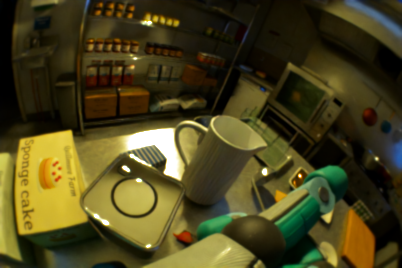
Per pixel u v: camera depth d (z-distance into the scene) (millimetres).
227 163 259
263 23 2306
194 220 303
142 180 185
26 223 80
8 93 1071
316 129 1444
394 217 789
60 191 150
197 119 509
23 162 136
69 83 1023
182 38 1783
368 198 929
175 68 1698
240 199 389
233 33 2155
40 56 682
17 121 954
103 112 1438
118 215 136
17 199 91
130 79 1430
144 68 1769
